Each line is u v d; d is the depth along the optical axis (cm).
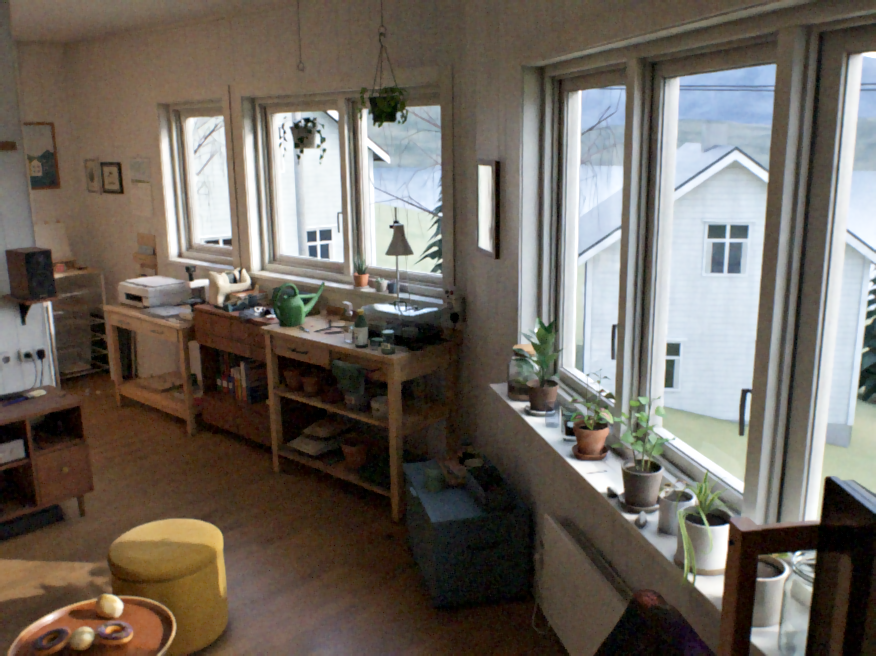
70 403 395.2
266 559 369.6
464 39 383.3
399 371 388.2
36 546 382.7
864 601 111.4
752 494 195.0
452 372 418.4
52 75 635.2
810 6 163.5
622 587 247.9
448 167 402.5
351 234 474.0
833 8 157.1
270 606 332.1
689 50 214.3
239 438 520.3
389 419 393.9
